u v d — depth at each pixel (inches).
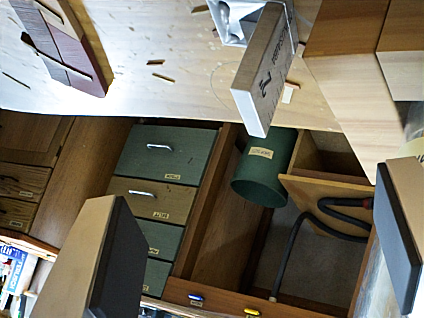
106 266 3.22
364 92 5.87
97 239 3.35
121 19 7.56
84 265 3.18
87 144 66.79
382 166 3.72
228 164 71.62
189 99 9.93
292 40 6.67
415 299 3.34
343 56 5.28
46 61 9.21
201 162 66.07
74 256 3.25
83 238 3.37
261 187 74.74
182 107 10.39
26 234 60.97
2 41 9.68
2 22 9.04
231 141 68.30
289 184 64.15
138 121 72.81
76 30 7.93
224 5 6.33
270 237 88.38
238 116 10.15
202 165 65.90
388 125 6.48
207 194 65.64
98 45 8.53
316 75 5.79
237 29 6.66
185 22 7.22
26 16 8.05
